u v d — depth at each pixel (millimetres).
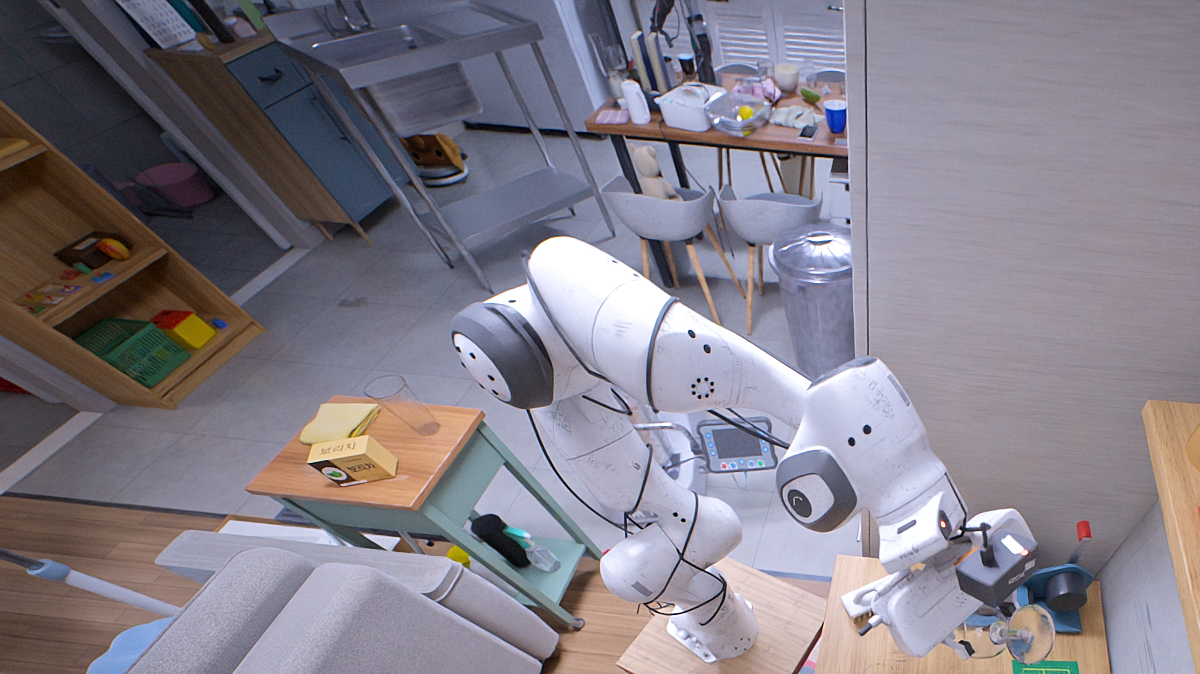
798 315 2166
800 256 1990
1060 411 670
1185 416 534
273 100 2459
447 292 2795
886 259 521
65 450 2157
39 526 1966
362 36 2187
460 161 3348
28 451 2148
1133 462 738
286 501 1190
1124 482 777
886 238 504
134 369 2271
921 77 397
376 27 2224
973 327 578
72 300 2016
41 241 2055
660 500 706
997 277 526
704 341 461
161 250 2211
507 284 2850
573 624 1773
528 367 485
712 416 2381
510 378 487
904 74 396
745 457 1798
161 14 2255
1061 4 356
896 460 402
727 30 3259
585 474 653
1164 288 519
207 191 3176
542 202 2787
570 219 3217
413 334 2608
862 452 399
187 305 2478
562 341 476
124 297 2282
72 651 1724
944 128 423
